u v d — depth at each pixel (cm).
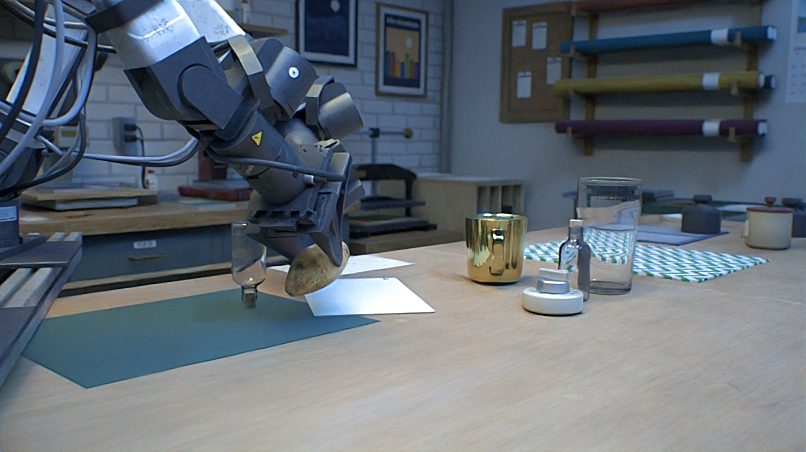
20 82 95.9
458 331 81.7
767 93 307.9
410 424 55.2
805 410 59.2
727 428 55.3
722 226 184.5
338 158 83.3
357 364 69.4
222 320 84.8
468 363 70.2
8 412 56.4
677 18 330.5
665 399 61.3
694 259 130.5
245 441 51.7
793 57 300.1
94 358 70.0
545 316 89.1
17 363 68.2
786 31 301.4
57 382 63.3
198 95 67.7
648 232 169.2
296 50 343.7
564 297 88.7
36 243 105.5
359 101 375.9
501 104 393.2
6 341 58.0
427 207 367.1
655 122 324.0
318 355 72.1
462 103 413.5
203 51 68.2
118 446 50.6
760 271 121.8
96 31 67.0
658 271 118.2
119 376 64.9
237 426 54.3
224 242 253.7
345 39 364.5
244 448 50.6
